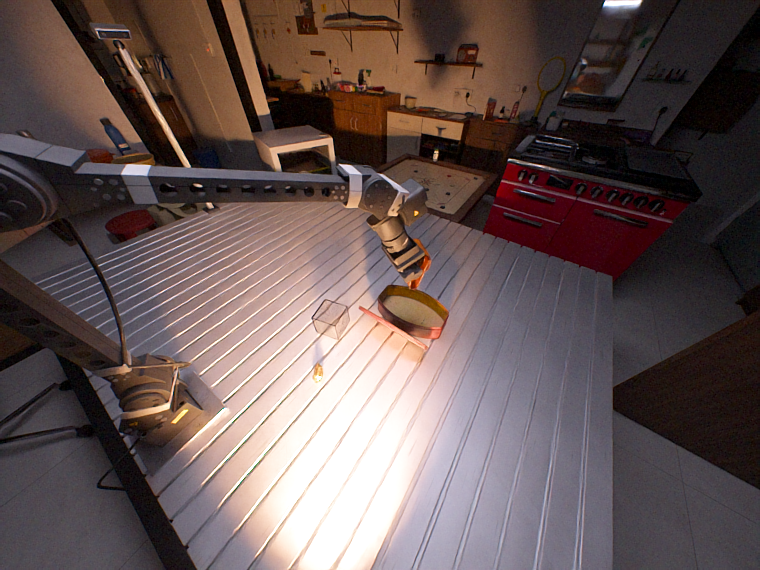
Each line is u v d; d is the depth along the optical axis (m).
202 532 0.429
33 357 1.414
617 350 1.526
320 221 1.175
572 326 0.768
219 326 0.736
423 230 1.137
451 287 0.875
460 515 0.452
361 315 0.779
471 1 2.329
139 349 0.677
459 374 0.645
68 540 0.907
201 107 2.876
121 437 0.531
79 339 0.330
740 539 0.945
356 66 3.301
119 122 1.657
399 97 3.192
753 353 0.796
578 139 2.189
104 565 0.866
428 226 1.163
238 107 2.492
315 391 0.606
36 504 0.974
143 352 0.671
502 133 2.556
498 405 0.591
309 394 0.600
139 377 0.417
